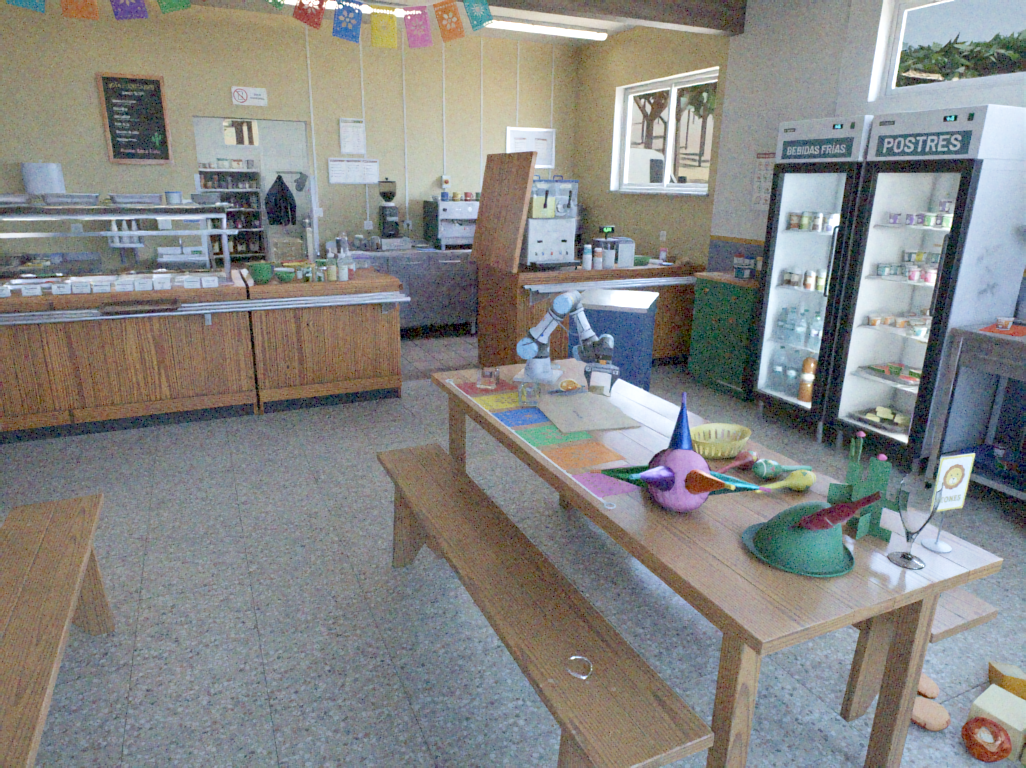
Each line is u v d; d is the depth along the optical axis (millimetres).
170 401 4337
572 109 7510
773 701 2130
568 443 2229
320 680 2190
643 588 2713
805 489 1898
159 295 4131
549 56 7237
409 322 6763
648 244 6567
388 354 4883
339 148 6604
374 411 4736
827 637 2436
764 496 1870
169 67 5849
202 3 5744
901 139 3509
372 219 6921
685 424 1787
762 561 1547
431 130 6927
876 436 3819
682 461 1717
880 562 1550
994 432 3720
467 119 7051
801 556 1507
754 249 5327
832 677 2237
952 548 1615
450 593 2661
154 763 1871
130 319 4126
